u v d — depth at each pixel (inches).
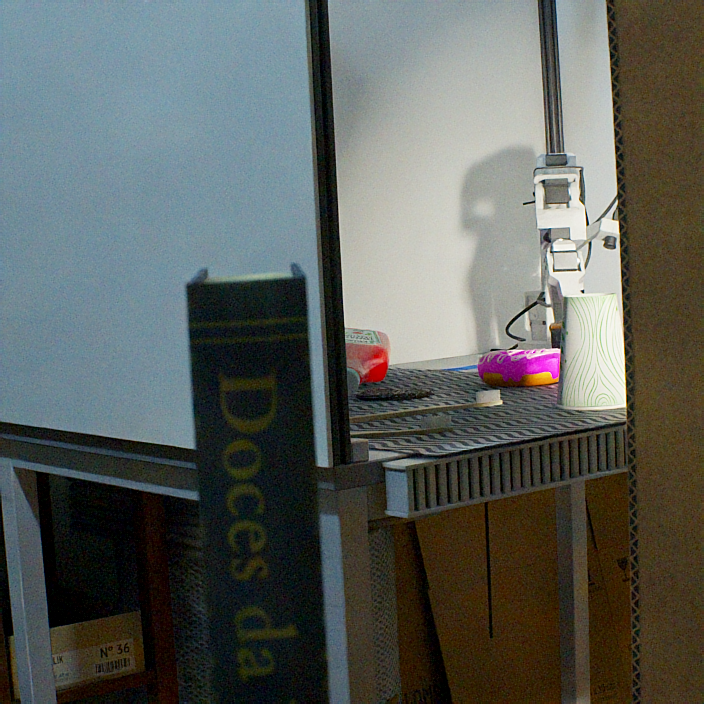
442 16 90.34
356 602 55.83
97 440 65.94
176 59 58.87
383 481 55.91
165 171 60.02
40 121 66.76
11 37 68.15
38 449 70.65
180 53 58.65
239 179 56.60
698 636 31.66
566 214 79.25
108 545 99.25
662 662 32.43
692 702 31.90
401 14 88.47
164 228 60.39
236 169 56.68
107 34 62.29
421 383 78.32
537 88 95.16
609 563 117.26
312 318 54.25
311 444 18.14
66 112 65.09
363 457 55.35
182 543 86.56
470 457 56.70
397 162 88.63
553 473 59.44
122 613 86.29
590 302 64.98
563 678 97.32
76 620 90.27
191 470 61.67
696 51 30.36
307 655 18.26
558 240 79.51
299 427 18.07
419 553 107.97
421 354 90.15
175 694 85.87
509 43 93.64
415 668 106.14
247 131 56.01
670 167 31.15
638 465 32.50
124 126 61.88
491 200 93.09
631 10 31.46
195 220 58.83
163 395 61.47
